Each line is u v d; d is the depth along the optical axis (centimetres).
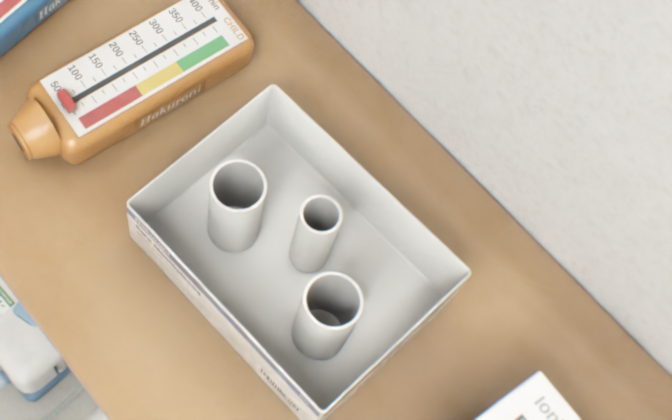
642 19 42.6
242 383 56.4
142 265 59.2
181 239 59.7
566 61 48.2
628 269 54.3
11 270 59.1
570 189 54.3
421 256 57.4
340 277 52.2
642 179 48.8
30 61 64.7
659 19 41.8
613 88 46.6
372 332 57.5
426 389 56.3
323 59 64.8
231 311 58.0
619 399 56.1
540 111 52.3
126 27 65.7
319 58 64.8
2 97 63.7
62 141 59.5
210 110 63.3
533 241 59.9
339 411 55.8
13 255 59.4
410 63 60.1
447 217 60.5
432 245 55.4
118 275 59.0
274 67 64.6
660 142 46.2
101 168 61.7
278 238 59.8
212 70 61.6
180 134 62.6
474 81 55.7
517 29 49.8
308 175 61.4
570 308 58.2
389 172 61.6
